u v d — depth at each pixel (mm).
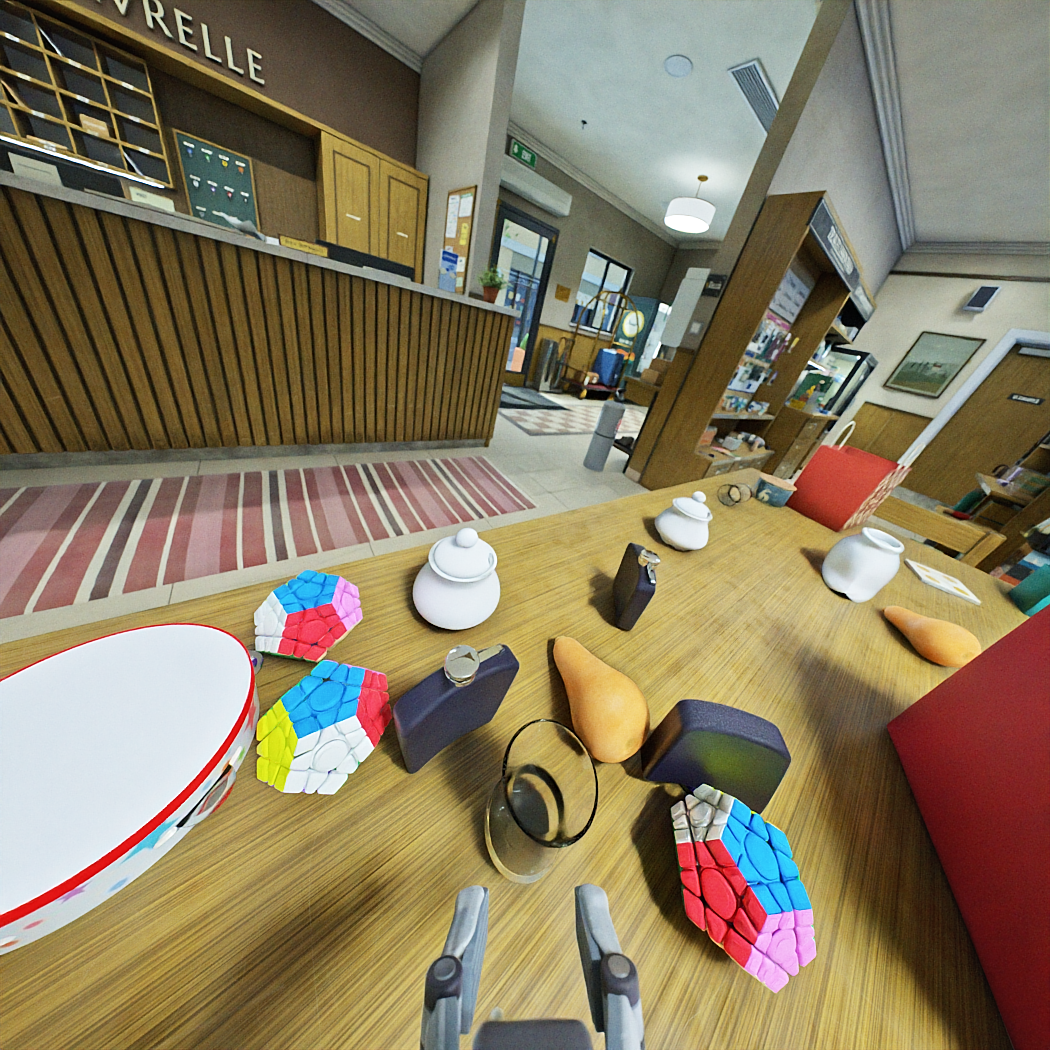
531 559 491
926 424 3921
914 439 4008
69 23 1973
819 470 913
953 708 316
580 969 186
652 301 5504
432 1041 87
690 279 2344
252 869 190
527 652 354
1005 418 3585
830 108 1888
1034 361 3411
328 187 2734
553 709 308
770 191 1946
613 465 3139
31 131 2099
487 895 135
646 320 5628
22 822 160
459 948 110
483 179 2436
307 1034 153
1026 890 219
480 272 2755
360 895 191
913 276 3878
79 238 1162
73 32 1934
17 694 199
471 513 1862
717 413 2380
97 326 1272
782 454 3243
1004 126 2125
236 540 1309
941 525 1106
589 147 3640
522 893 206
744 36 1995
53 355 1246
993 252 3431
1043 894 212
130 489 1415
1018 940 212
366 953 175
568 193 4353
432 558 340
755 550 685
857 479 847
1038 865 220
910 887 254
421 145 3163
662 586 508
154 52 2049
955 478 3897
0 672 240
